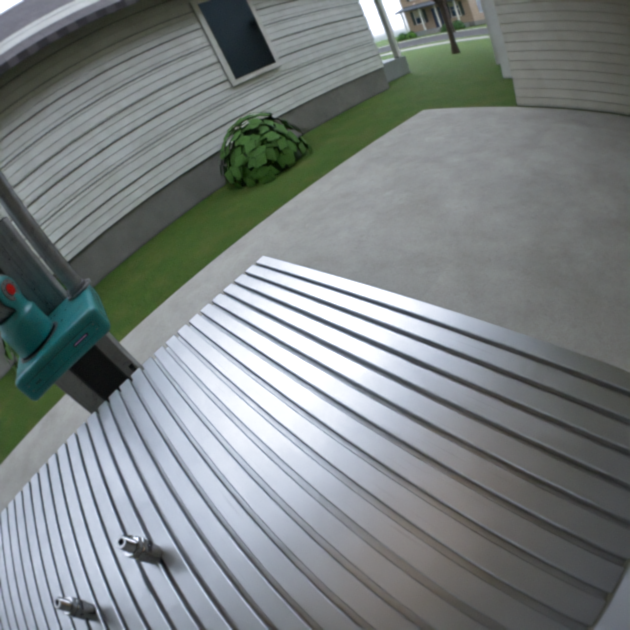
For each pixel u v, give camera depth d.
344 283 0.646
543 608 0.198
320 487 0.380
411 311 0.528
